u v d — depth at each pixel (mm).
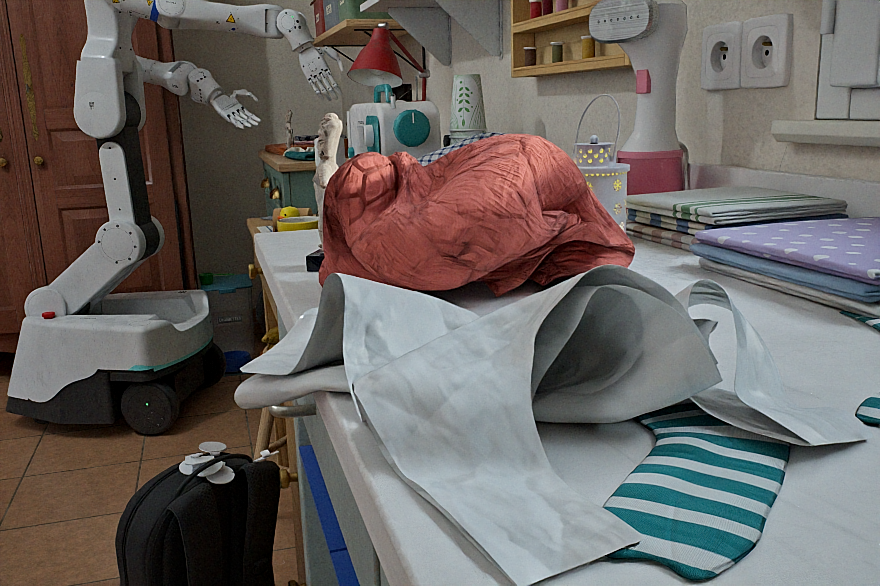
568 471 342
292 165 2323
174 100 3187
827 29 858
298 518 1474
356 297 437
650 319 369
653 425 379
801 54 933
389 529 302
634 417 392
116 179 2653
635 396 364
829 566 268
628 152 1057
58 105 3065
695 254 732
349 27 2315
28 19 2969
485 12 1806
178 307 2926
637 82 1053
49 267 3171
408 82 2664
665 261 769
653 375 362
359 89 3473
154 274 3290
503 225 585
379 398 354
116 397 2647
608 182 834
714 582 261
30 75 3008
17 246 3123
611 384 378
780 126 935
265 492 1392
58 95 3051
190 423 2759
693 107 1146
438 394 352
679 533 282
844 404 405
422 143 1630
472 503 309
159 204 3232
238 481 1393
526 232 595
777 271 617
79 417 2625
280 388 456
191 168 3800
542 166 630
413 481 329
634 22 985
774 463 336
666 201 855
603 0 1021
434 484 324
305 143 2791
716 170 1072
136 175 2699
